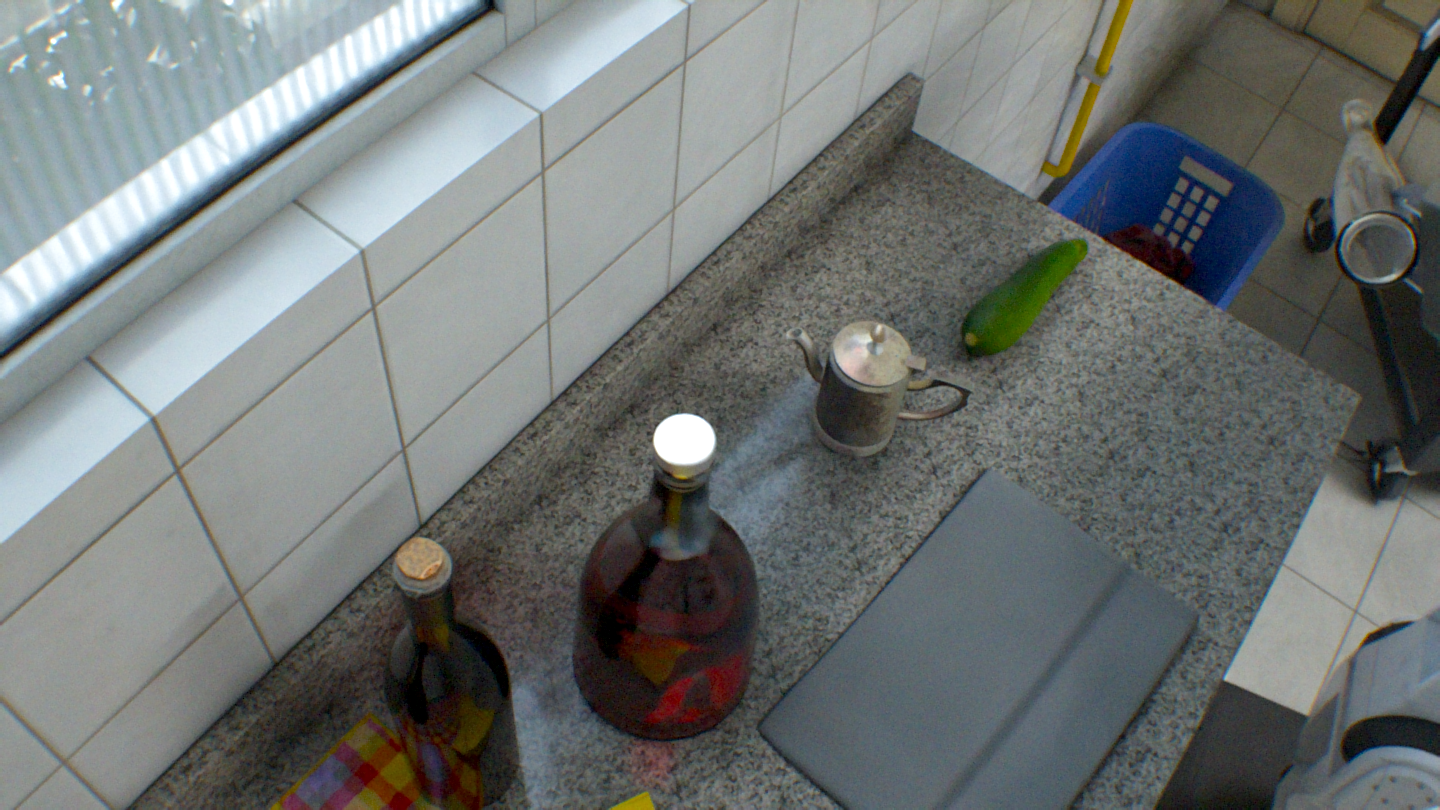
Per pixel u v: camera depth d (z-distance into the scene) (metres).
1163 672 0.969
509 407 0.951
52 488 0.584
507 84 0.779
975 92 1.544
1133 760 0.931
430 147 0.741
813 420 1.092
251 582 0.775
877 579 1.012
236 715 0.828
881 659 0.963
